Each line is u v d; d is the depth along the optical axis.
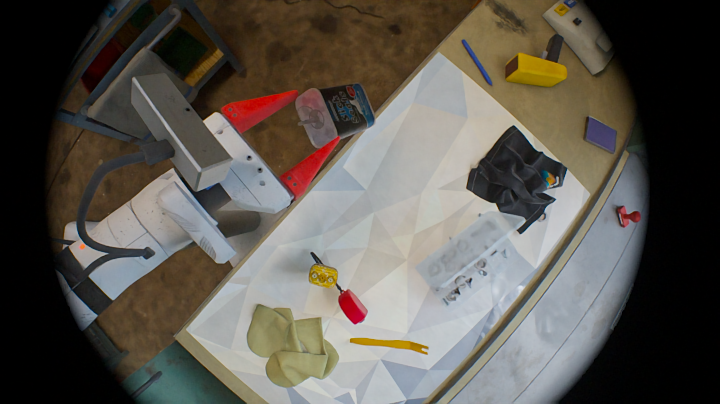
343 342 0.574
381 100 1.601
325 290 0.582
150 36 0.955
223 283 0.583
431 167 0.602
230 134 0.281
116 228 0.214
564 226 0.593
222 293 0.581
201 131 0.167
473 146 0.606
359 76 1.612
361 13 1.643
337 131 0.334
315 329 0.573
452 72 0.619
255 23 1.637
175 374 0.618
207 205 0.259
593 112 0.615
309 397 0.564
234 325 0.575
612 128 0.601
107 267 0.205
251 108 0.303
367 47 1.626
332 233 0.591
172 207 0.194
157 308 1.507
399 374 0.569
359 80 1.610
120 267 0.212
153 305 1.508
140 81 0.160
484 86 0.618
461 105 0.613
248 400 0.563
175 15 0.979
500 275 0.585
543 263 0.588
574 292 0.583
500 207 0.591
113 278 0.208
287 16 1.641
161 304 1.509
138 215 0.222
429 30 1.637
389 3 1.650
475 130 0.609
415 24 1.639
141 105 0.164
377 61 1.619
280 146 1.580
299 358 0.550
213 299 0.579
